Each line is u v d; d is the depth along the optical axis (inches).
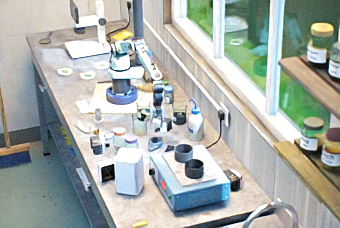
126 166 129.49
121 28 193.96
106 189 134.08
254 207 128.57
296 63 96.08
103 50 180.89
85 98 162.97
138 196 132.06
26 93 207.36
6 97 205.94
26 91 207.08
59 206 188.84
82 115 156.73
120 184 131.80
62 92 165.55
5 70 202.10
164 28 170.62
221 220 126.58
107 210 129.96
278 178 126.03
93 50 180.66
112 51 155.32
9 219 184.81
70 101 161.98
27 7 195.84
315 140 99.33
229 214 127.08
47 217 185.13
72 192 193.80
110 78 170.72
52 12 198.75
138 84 167.07
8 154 209.91
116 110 157.39
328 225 111.98
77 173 184.23
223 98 143.48
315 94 89.24
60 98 163.24
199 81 154.70
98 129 149.94
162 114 156.29
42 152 210.37
